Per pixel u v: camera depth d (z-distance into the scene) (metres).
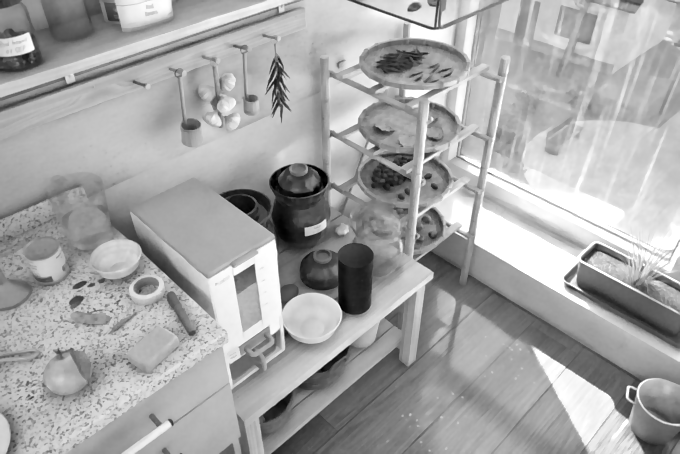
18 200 1.379
